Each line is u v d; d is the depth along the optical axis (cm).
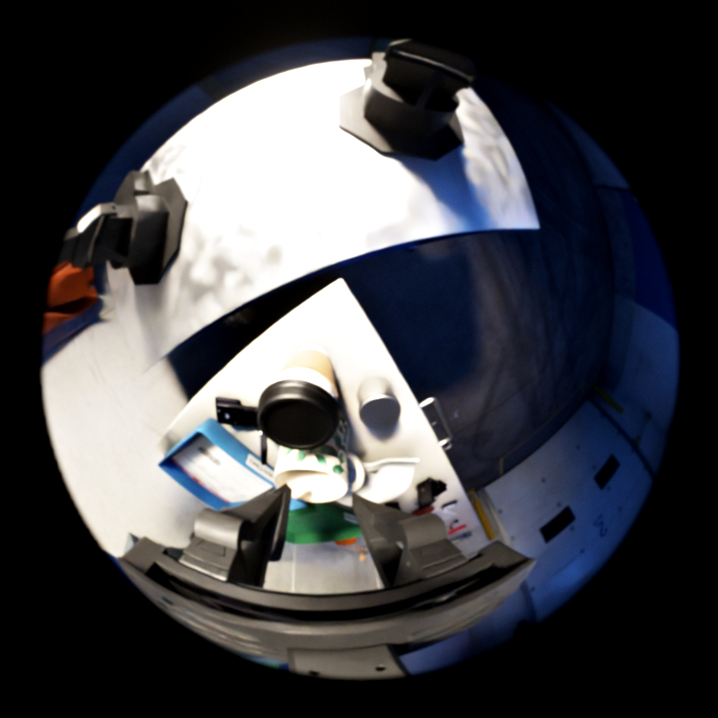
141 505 16.7
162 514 21.3
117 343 28.9
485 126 12.5
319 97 10.6
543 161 55.3
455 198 20.9
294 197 19.8
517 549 123.6
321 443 14.4
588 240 86.3
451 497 45.9
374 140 15.8
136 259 13.8
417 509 46.1
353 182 19.6
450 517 56.8
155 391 40.6
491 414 164.5
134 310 21.5
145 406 34.6
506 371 143.4
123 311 20.6
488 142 14.7
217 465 30.2
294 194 19.6
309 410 13.1
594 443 142.0
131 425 26.8
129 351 33.7
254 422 25.7
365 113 12.5
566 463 168.2
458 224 22.8
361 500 10.7
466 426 166.3
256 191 18.4
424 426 29.6
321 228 22.3
